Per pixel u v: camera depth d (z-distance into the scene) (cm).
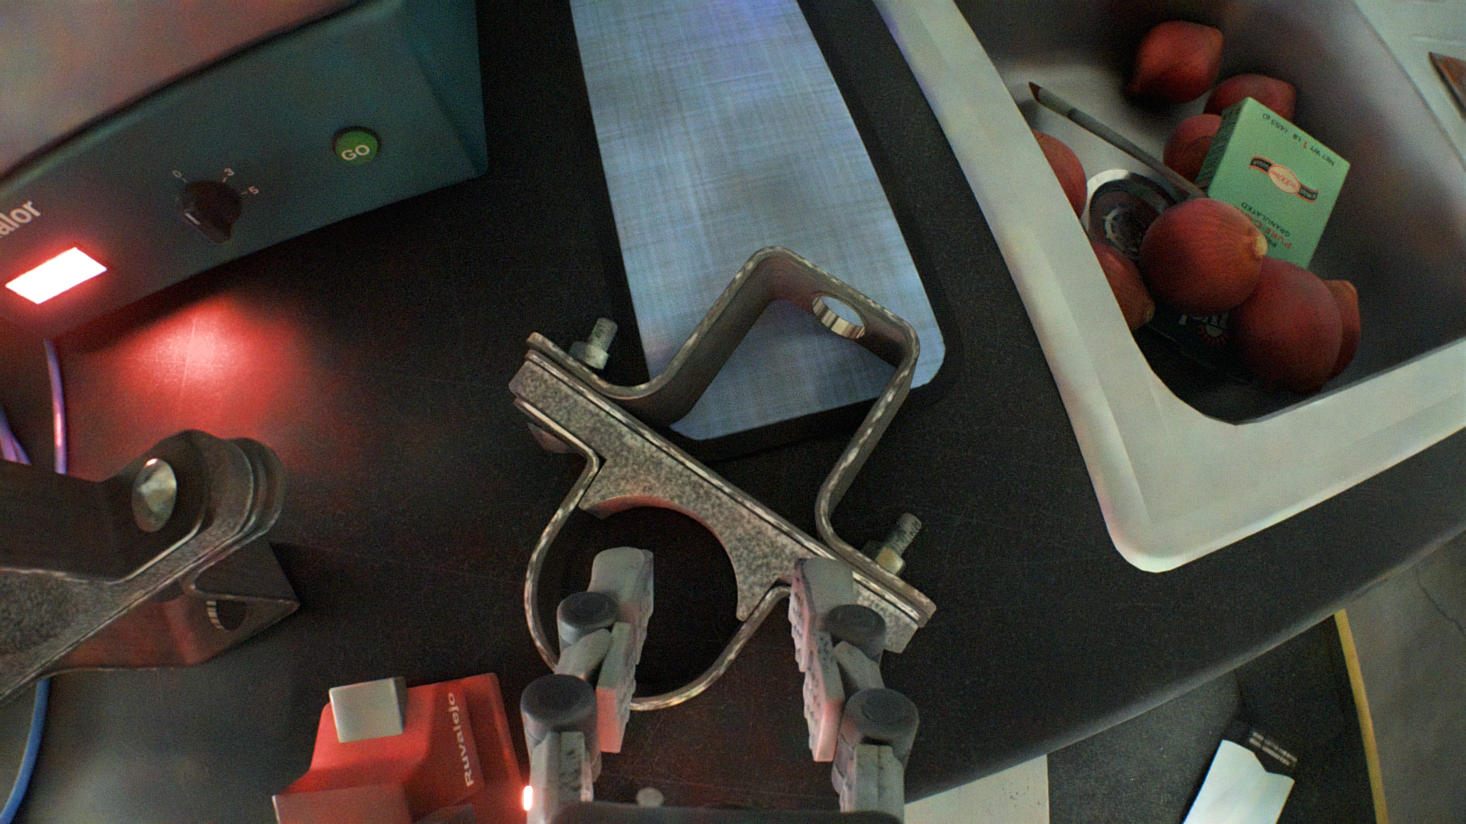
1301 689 103.0
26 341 26.3
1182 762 100.6
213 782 20.6
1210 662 21.8
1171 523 23.1
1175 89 45.0
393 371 25.4
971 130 28.0
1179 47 42.9
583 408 21.3
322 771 16.7
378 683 18.3
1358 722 100.1
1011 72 49.0
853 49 29.9
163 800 20.3
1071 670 22.0
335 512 23.8
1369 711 100.6
